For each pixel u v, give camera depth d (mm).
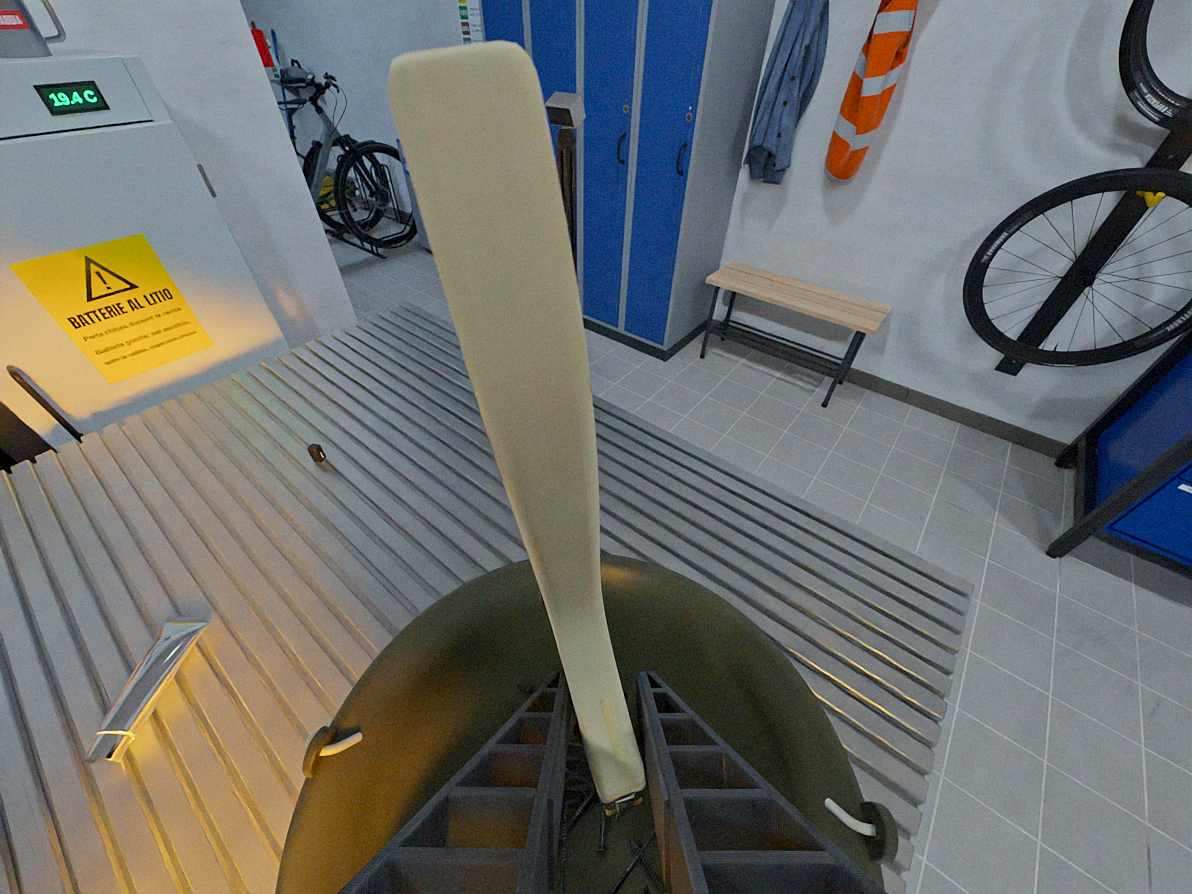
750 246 2338
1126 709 1264
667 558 641
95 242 1003
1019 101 1516
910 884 1005
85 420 1124
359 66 3439
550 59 1967
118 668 526
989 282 1819
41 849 410
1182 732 1222
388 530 670
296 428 831
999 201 1676
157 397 1219
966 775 1152
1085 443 1795
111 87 947
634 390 2316
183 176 1066
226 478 741
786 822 72
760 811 76
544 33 1921
